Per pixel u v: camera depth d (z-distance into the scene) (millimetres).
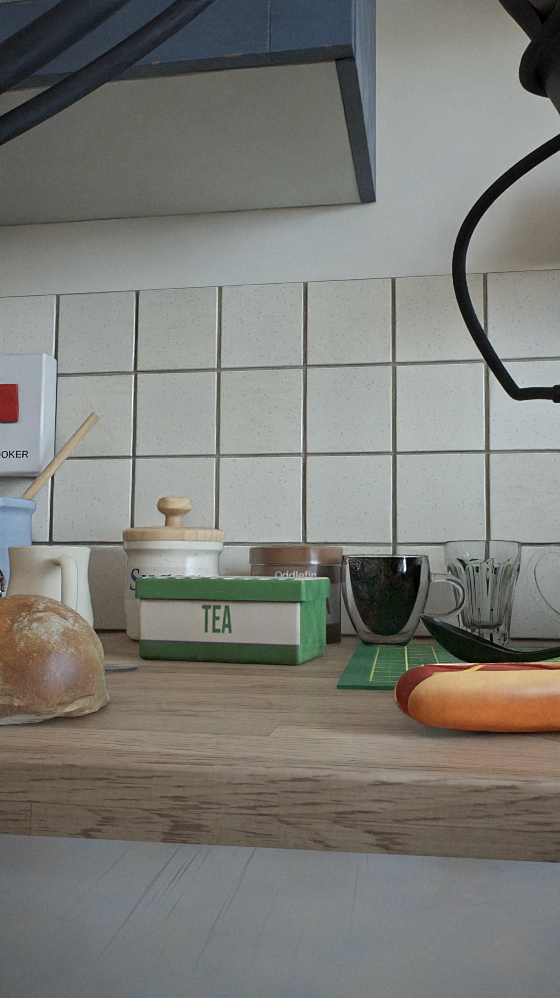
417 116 982
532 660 635
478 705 384
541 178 952
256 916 244
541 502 916
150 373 1007
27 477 1019
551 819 315
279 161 883
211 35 707
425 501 937
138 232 1029
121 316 1016
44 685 415
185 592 693
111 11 152
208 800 337
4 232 1060
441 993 201
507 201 956
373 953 221
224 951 222
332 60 708
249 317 989
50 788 348
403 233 973
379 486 947
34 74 732
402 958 219
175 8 153
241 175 915
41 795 349
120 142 846
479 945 226
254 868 283
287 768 334
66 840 310
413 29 991
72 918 242
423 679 394
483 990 202
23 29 149
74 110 786
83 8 149
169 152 865
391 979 207
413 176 977
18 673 412
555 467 916
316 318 974
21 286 1050
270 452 972
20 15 739
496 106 967
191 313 1000
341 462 956
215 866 284
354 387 961
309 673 623
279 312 983
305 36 692
